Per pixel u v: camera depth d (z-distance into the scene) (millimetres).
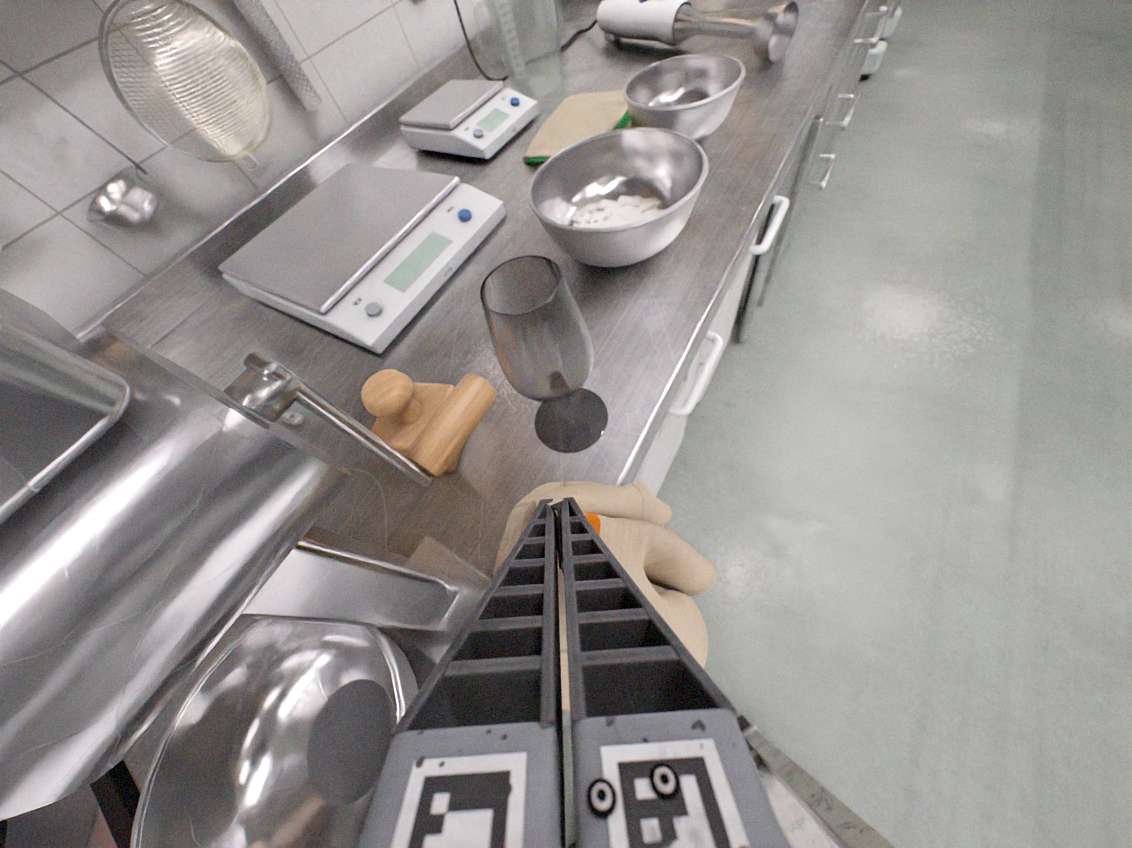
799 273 1455
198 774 221
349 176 578
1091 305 1163
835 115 1084
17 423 67
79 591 83
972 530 936
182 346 527
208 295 575
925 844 707
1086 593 837
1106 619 810
